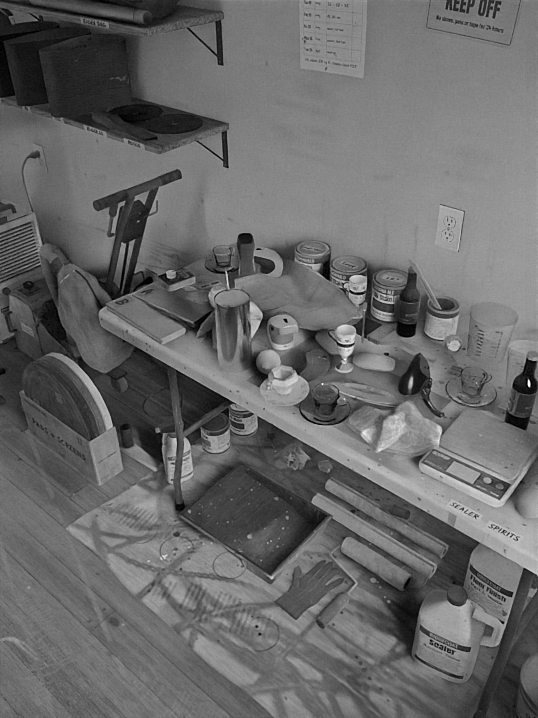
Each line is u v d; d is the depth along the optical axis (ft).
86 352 7.787
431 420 5.388
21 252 10.197
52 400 8.127
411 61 5.686
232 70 6.998
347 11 5.858
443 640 5.954
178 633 6.650
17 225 9.921
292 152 6.956
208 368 5.971
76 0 6.672
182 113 7.638
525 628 6.643
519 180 5.530
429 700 6.099
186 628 6.692
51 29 8.162
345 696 6.136
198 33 7.078
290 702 6.104
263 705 6.083
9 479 8.340
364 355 5.920
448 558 7.314
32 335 9.757
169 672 6.350
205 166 7.901
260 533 7.501
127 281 8.775
